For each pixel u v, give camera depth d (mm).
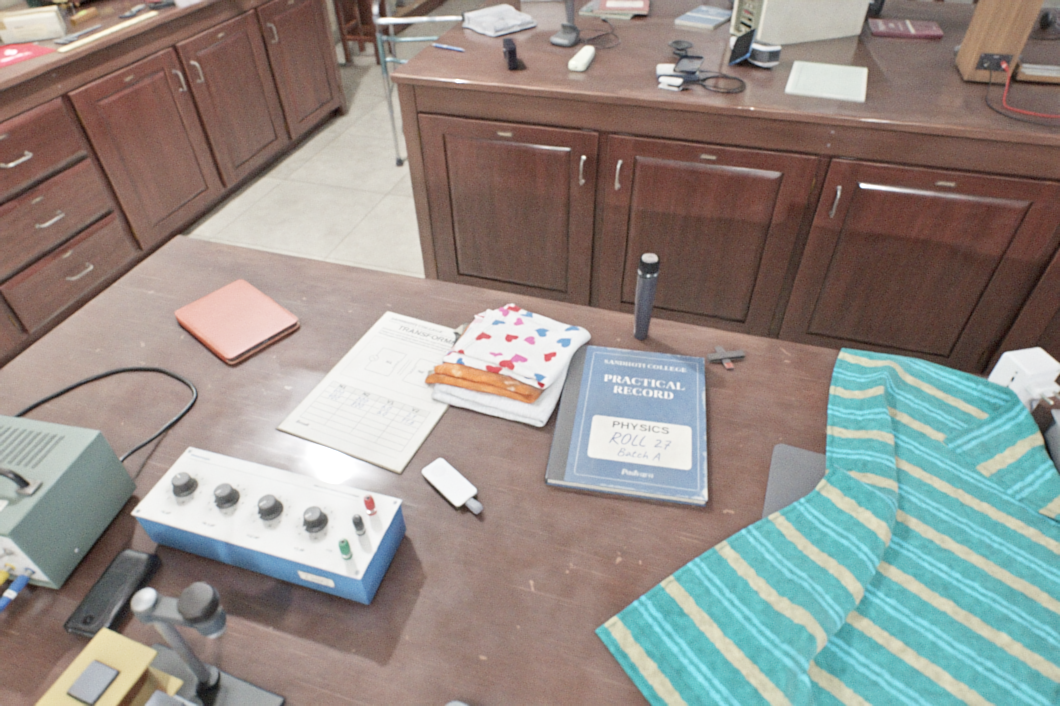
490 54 2216
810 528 818
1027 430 911
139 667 602
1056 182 1721
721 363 1054
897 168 1816
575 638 728
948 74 1980
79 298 2663
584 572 787
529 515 848
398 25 5367
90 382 1055
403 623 745
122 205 2701
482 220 2352
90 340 1134
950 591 753
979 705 662
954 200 1823
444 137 2194
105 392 1037
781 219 2011
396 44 5185
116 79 2567
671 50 2204
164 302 1211
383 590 775
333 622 748
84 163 2510
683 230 2134
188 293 1230
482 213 2333
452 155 2221
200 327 1129
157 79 2744
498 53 2222
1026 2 1771
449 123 2149
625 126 1990
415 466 912
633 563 794
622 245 2242
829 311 2158
